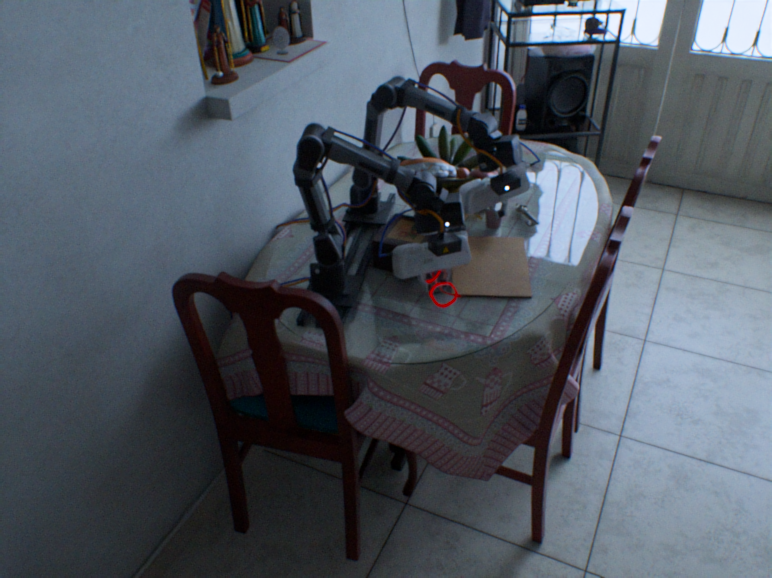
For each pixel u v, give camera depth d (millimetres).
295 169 1566
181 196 1697
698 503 2175
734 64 3439
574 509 2165
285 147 2076
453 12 3080
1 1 1161
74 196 1398
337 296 1768
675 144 3797
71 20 1294
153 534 1927
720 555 2026
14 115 1233
